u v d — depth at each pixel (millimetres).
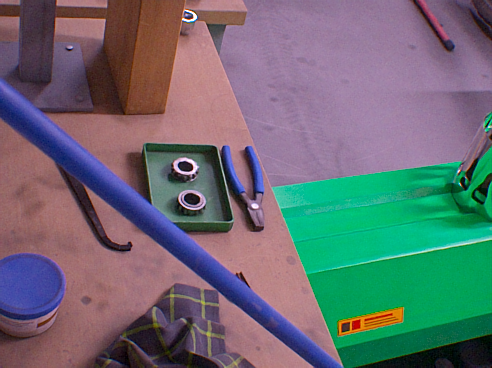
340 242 1462
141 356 977
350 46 3357
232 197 1278
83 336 1041
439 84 3285
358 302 1461
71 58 1433
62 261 1121
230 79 3028
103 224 1184
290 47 3262
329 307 1437
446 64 3405
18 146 1264
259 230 1238
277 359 1075
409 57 3387
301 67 3176
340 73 3200
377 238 1490
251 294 589
